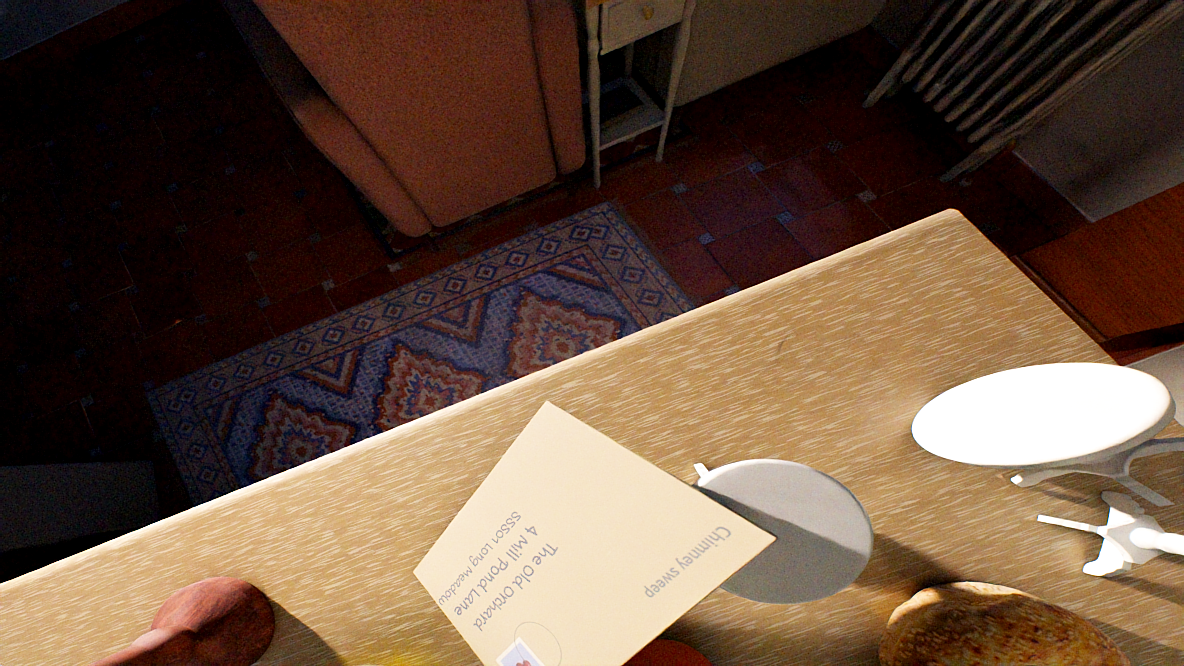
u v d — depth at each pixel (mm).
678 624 171
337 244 1396
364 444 201
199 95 1583
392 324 1315
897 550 166
